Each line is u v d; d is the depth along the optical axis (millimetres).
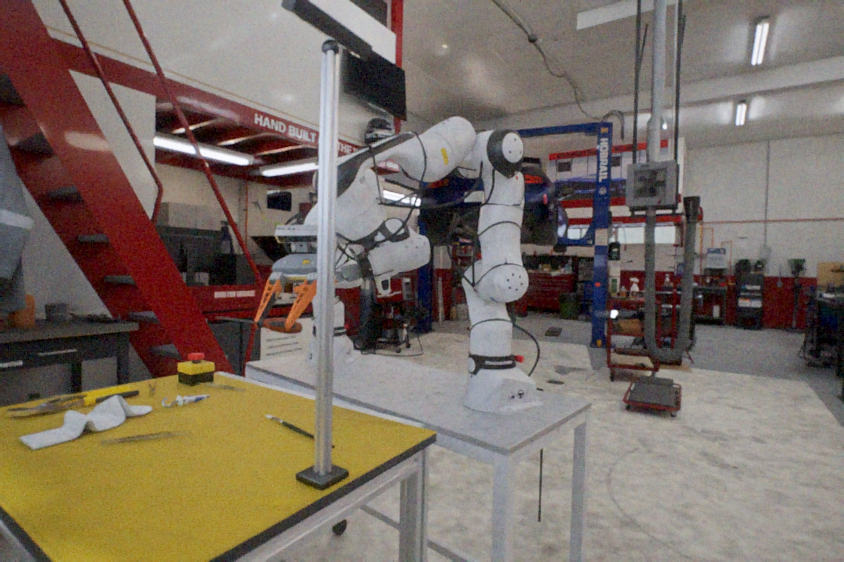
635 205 4383
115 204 2031
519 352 6392
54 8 2439
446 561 1793
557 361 5817
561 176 11412
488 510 2183
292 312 762
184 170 5125
